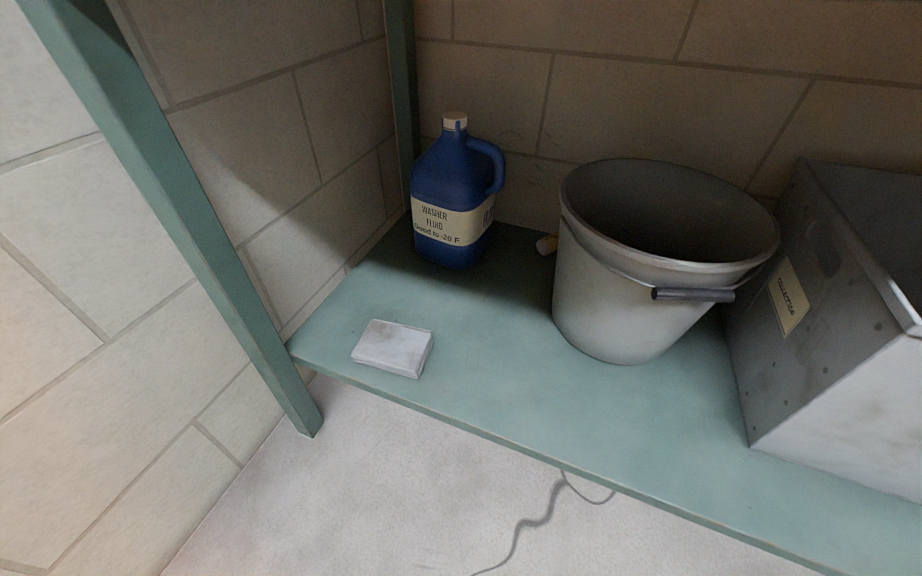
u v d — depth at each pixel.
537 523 0.647
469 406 0.547
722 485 0.471
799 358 0.435
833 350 0.383
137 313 0.449
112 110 0.304
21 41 0.306
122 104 0.308
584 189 0.608
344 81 0.683
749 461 0.493
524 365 0.600
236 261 0.458
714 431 0.523
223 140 0.493
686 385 0.576
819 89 0.569
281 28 0.530
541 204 0.879
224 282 0.449
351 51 0.680
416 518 0.650
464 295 0.717
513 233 0.869
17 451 0.376
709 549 0.622
